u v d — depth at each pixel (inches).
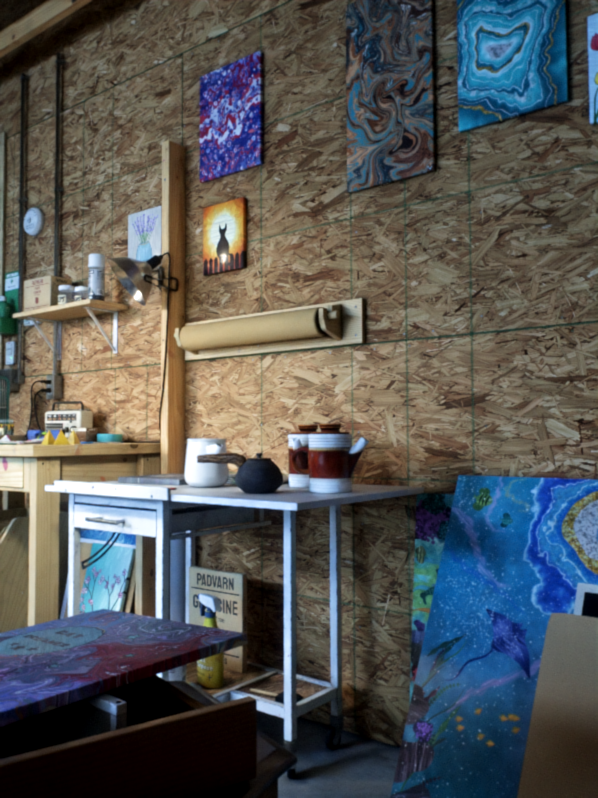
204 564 104.00
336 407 90.43
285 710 77.27
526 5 76.02
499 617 68.54
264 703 79.25
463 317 80.10
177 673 79.47
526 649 65.64
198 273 106.86
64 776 29.92
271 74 99.17
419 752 66.32
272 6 99.49
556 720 59.64
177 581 102.27
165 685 40.72
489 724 64.14
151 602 106.26
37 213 132.32
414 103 84.08
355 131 89.17
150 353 113.02
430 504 80.92
